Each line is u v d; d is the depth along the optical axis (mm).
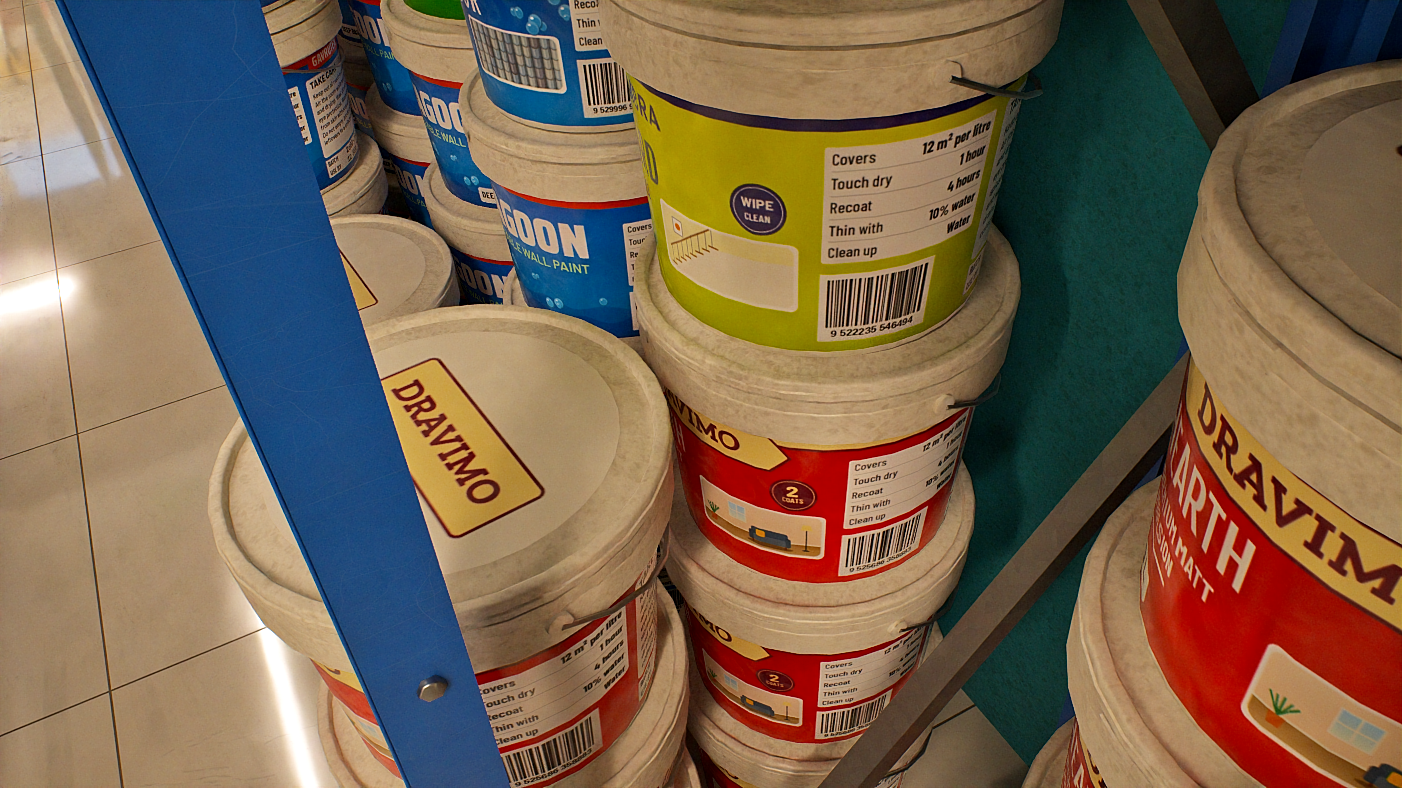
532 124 1014
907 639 968
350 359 347
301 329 333
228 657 1481
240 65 280
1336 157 423
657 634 873
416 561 414
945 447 820
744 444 793
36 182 2563
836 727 1034
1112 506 717
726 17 563
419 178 1663
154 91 274
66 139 2731
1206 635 473
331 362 345
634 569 657
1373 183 407
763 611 887
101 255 2297
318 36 1325
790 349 729
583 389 724
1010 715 1295
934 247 685
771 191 642
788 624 891
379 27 1504
